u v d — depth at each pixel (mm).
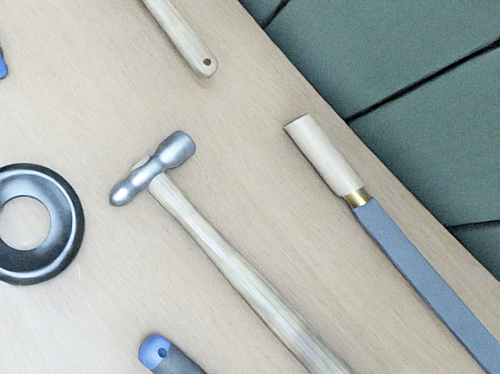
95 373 546
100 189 586
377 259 566
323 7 551
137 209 580
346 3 527
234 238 572
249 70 611
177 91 608
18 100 609
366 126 594
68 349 551
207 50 575
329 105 604
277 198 580
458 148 521
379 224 560
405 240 557
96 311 558
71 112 605
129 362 548
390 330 552
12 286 565
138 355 549
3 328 556
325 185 582
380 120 574
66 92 610
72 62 617
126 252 571
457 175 539
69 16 629
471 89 478
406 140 562
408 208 576
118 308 559
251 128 597
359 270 564
